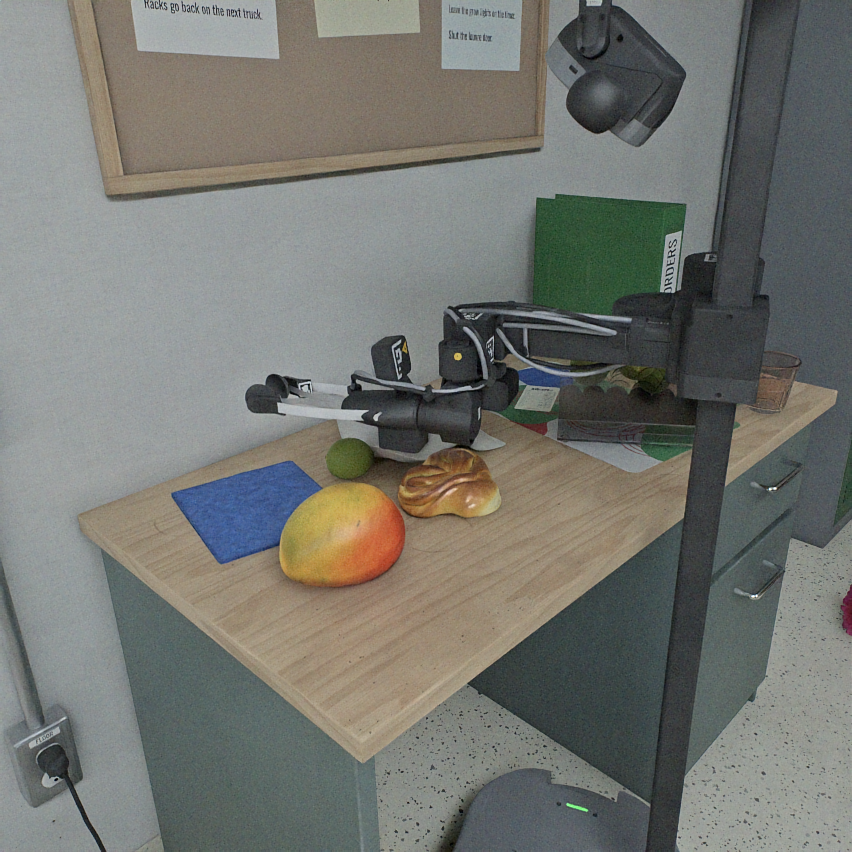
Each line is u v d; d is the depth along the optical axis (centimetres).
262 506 108.3
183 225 109.4
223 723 97.0
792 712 172.1
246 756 94.8
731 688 154.3
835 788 154.2
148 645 108.5
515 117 150.4
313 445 127.3
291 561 85.9
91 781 123.6
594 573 94.1
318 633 83.7
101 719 121.7
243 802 100.3
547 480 114.4
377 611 86.9
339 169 123.4
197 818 115.9
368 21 120.8
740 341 78.0
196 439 120.1
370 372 142.6
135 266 106.1
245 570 94.9
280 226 120.7
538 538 100.0
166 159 104.1
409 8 125.7
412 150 133.2
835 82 192.6
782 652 189.6
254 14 107.4
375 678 77.2
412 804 152.0
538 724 167.5
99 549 113.6
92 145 98.3
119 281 105.1
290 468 118.9
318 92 117.9
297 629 84.4
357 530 85.9
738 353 78.5
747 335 77.6
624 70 66.4
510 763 160.5
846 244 201.2
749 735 166.3
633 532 100.9
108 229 102.3
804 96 198.0
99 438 109.0
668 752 103.0
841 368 211.0
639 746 148.4
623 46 66.0
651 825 108.8
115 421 110.0
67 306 101.2
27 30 90.3
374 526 86.6
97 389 106.9
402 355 91.8
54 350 101.5
